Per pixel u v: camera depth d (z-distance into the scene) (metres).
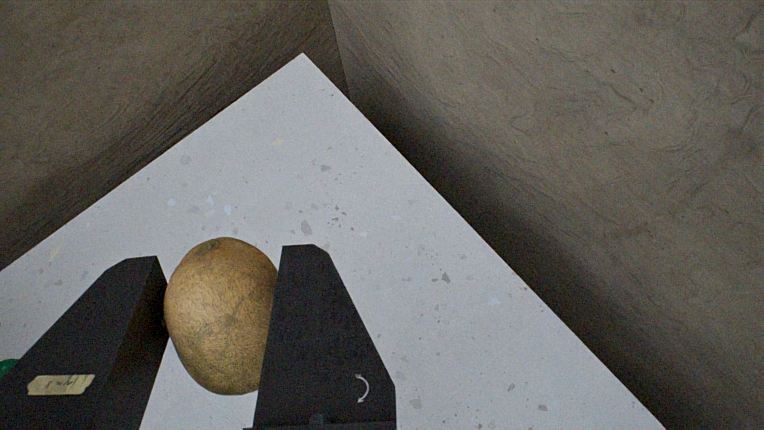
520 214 0.548
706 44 0.260
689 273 0.386
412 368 0.453
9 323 0.488
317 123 0.531
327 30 0.623
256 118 0.537
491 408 0.439
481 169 0.553
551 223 0.506
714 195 0.318
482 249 0.481
